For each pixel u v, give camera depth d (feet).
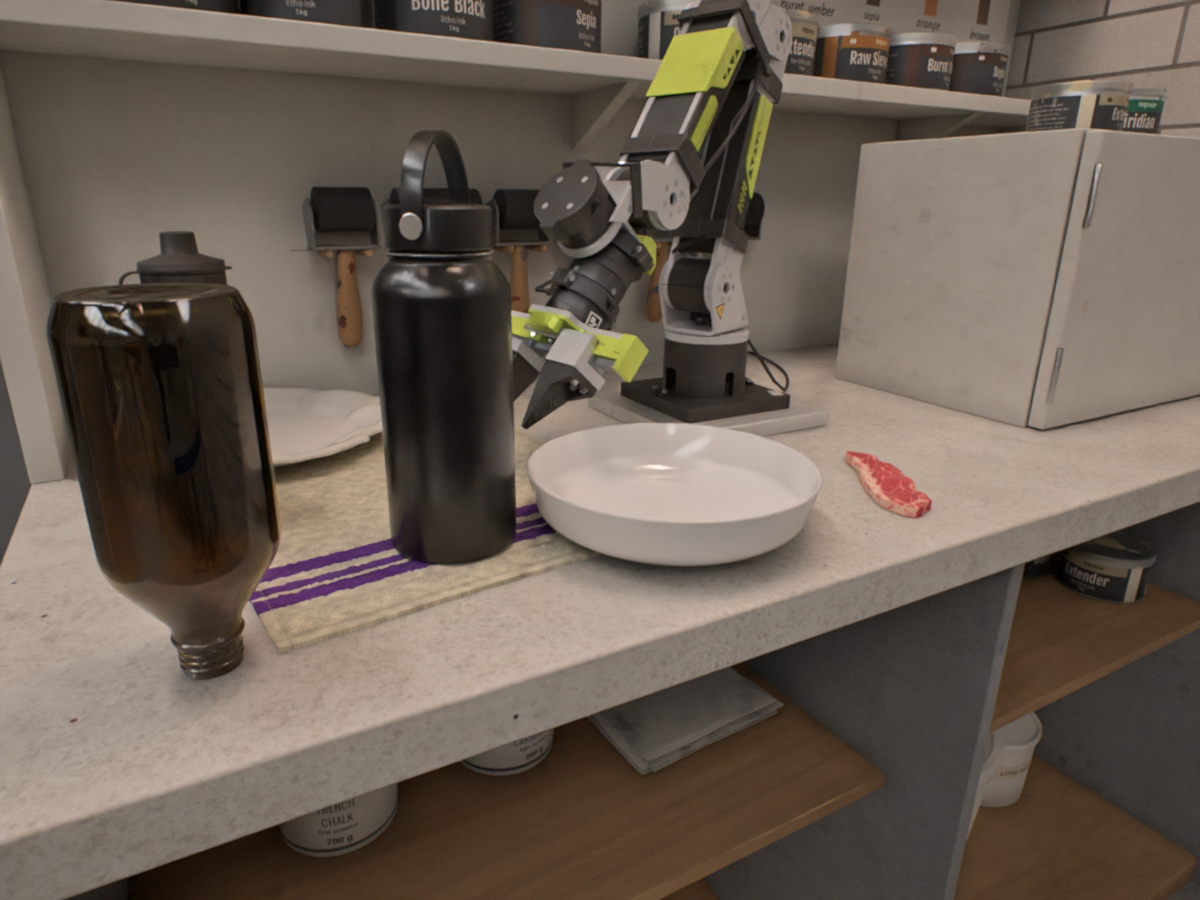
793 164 3.891
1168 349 3.001
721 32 2.375
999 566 1.971
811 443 2.596
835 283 4.266
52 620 1.484
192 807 1.092
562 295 2.207
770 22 2.504
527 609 1.535
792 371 3.685
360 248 2.844
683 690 3.102
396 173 2.972
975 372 2.917
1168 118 3.814
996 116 3.934
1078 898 3.884
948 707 2.469
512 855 2.398
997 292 2.794
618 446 2.204
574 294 2.195
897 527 1.932
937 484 2.228
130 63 2.479
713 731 2.883
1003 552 1.961
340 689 1.282
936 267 2.997
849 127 4.000
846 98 3.288
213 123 2.635
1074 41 4.137
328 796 1.195
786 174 3.888
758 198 3.624
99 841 1.041
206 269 1.672
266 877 2.315
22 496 5.243
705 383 2.725
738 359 2.737
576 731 2.959
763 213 3.645
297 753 1.148
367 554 1.740
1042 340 2.684
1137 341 2.871
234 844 2.432
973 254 2.854
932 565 1.822
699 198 2.656
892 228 3.148
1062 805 4.482
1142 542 4.047
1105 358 2.796
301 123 2.765
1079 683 3.317
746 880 3.637
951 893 2.610
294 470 2.271
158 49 2.286
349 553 1.744
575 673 1.372
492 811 2.570
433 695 1.268
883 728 2.729
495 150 3.134
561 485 2.046
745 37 2.414
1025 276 2.695
